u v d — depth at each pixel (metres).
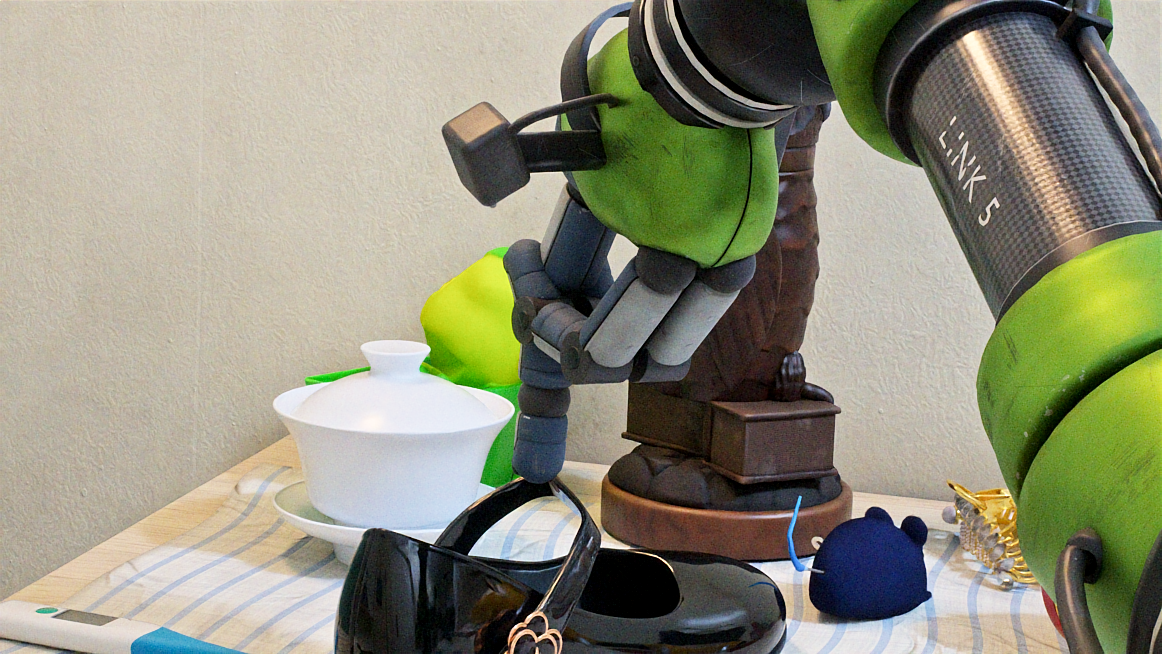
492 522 0.956
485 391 1.152
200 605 1.057
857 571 1.056
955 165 0.670
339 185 1.324
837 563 1.055
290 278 1.340
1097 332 0.590
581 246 0.904
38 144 1.366
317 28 1.313
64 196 1.367
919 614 1.081
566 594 0.915
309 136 1.324
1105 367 0.585
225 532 1.157
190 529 1.160
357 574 0.883
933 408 1.260
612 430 1.306
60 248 1.372
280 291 1.343
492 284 1.201
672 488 1.150
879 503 1.251
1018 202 0.645
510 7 1.284
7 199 1.376
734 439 1.139
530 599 0.907
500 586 0.897
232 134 1.335
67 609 1.005
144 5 1.336
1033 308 0.607
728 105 0.821
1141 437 0.552
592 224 0.899
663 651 0.954
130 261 1.363
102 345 1.375
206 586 1.081
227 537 1.150
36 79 1.360
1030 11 0.692
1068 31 0.686
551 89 1.285
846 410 1.272
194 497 1.217
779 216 1.128
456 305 1.206
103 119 1.353
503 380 1.216
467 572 0.887
